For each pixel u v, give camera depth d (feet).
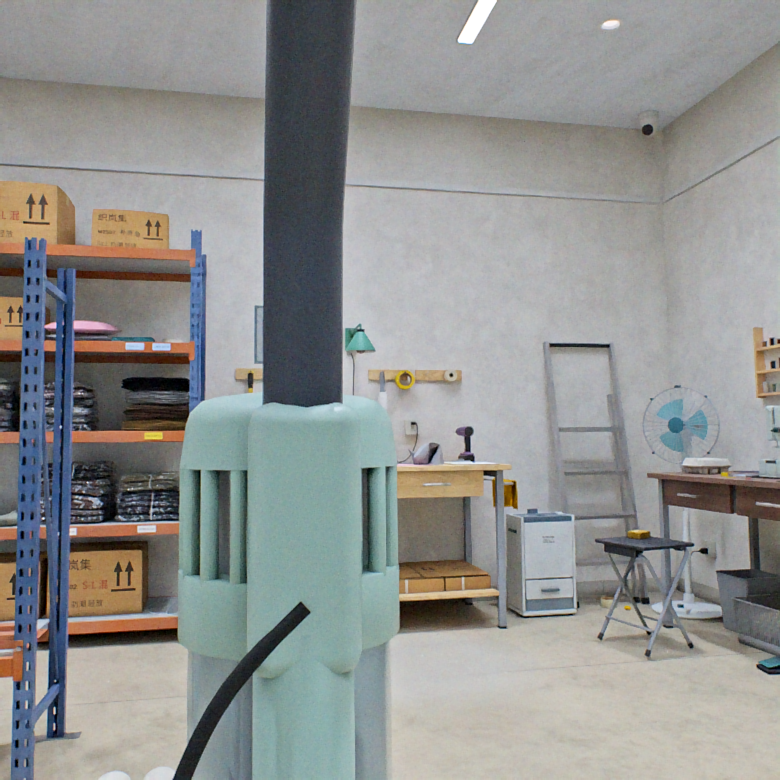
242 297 13.422
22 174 12.827
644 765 6.806
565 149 14.941
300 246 0.858
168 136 13.377
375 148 14.141
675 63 12.657
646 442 14.806
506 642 11.005
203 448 1.008
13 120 12.865
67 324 7.921
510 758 6.987
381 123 14.203
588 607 13.247
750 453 12.616
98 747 7.341
